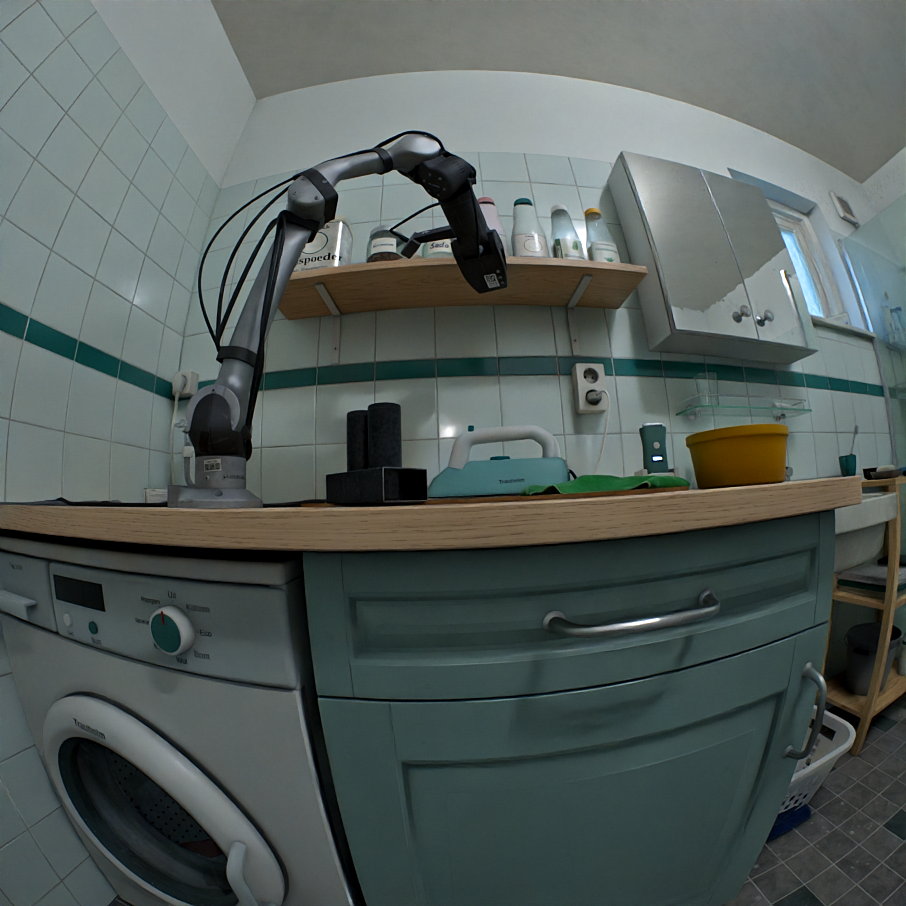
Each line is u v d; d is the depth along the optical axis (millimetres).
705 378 973
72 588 333
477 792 318
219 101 857
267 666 330
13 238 331
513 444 956
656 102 1091
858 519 497
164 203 771
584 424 961
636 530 305
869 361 988
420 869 311
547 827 312
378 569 338
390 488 366
